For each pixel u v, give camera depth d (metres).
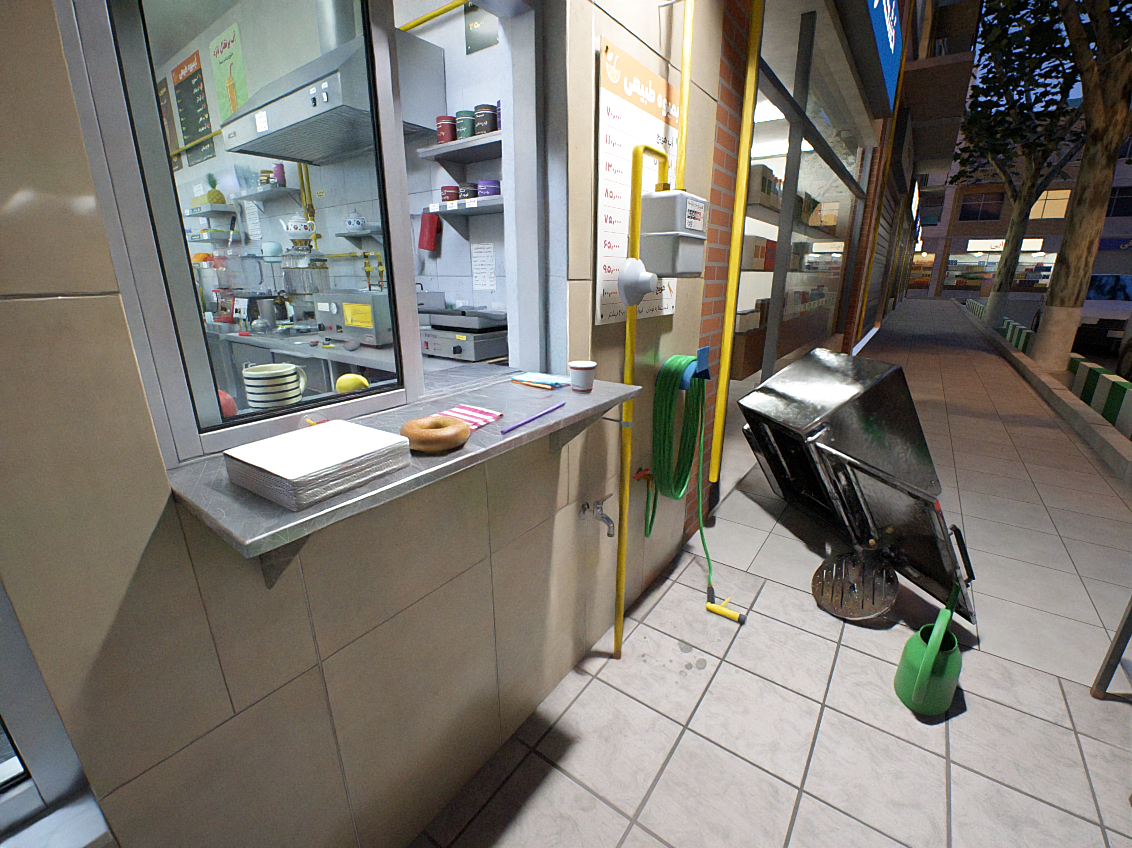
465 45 2.006
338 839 0.886
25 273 0.451
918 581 1.784
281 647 0.733
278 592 0.715
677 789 1.175
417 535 0.917
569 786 1.182
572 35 1.018
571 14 1.004
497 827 1.090
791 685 1.474
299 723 0.780
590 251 1.215
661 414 1.639
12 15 0.412
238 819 0.720
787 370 2.366
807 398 2.093
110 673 0.561
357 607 0.834
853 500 1.937
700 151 1.631
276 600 0.714
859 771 1.209
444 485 0.951
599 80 1.105
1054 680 1.468
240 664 0.686
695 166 1.619
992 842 1.041
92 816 0.580
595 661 1.574
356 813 0.911
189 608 0.620
